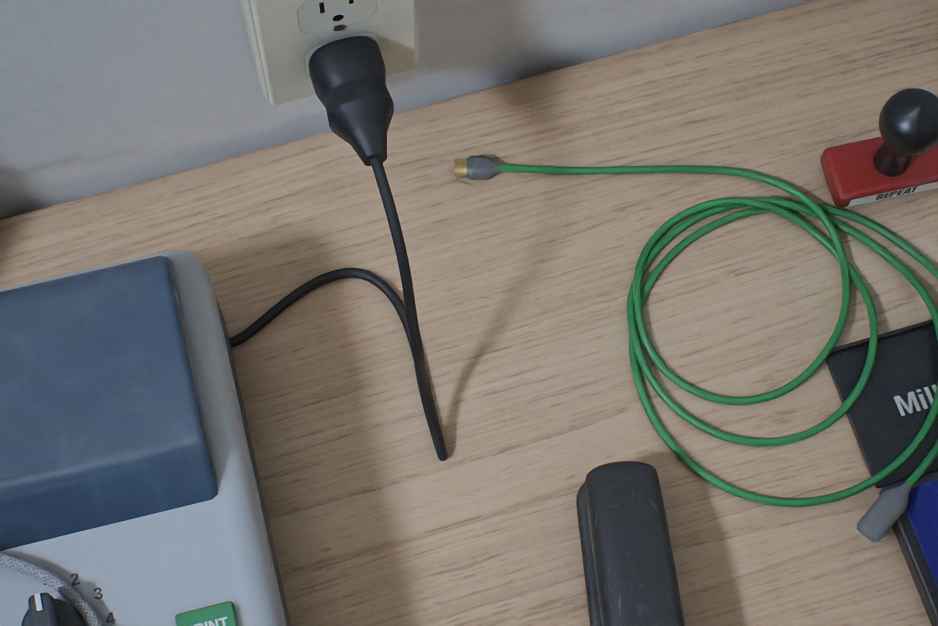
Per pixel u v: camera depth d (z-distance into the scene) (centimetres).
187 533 73.5
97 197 90.2
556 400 86.7
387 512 84.7
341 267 89.0
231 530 73.5
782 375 87.3
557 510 84.8
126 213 89.9
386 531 84.4
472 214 90.1
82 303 75.1
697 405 86.7
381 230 89.7
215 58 83.2
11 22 75.3
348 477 85.2
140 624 72.2
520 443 85.9
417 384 86.9
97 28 77.7
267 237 89.5
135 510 73.5
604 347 87.7
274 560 80.0
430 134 91.6
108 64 80.8
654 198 90.5
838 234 89.9
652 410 86.2
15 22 75.4
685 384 86.6
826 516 84.8
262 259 89.1
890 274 89.2
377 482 85.2
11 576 72.8
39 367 74.0
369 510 84.7
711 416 86.5
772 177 90.4
